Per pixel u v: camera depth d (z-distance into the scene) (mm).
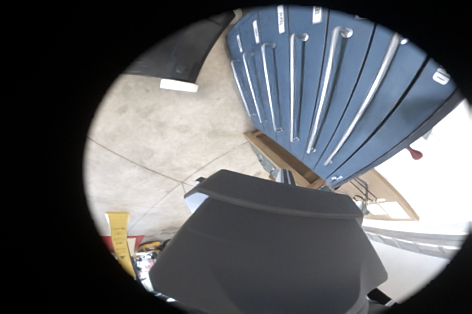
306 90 192
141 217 496
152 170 455
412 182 387
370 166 209
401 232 531
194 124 511
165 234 1104
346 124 193
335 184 429
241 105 629
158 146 404
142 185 419
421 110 51
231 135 826
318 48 72
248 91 387
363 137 181
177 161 611
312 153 407
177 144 519
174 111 339
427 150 231
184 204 1042
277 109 354
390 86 63
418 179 339
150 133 304
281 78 202
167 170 579
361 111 117
